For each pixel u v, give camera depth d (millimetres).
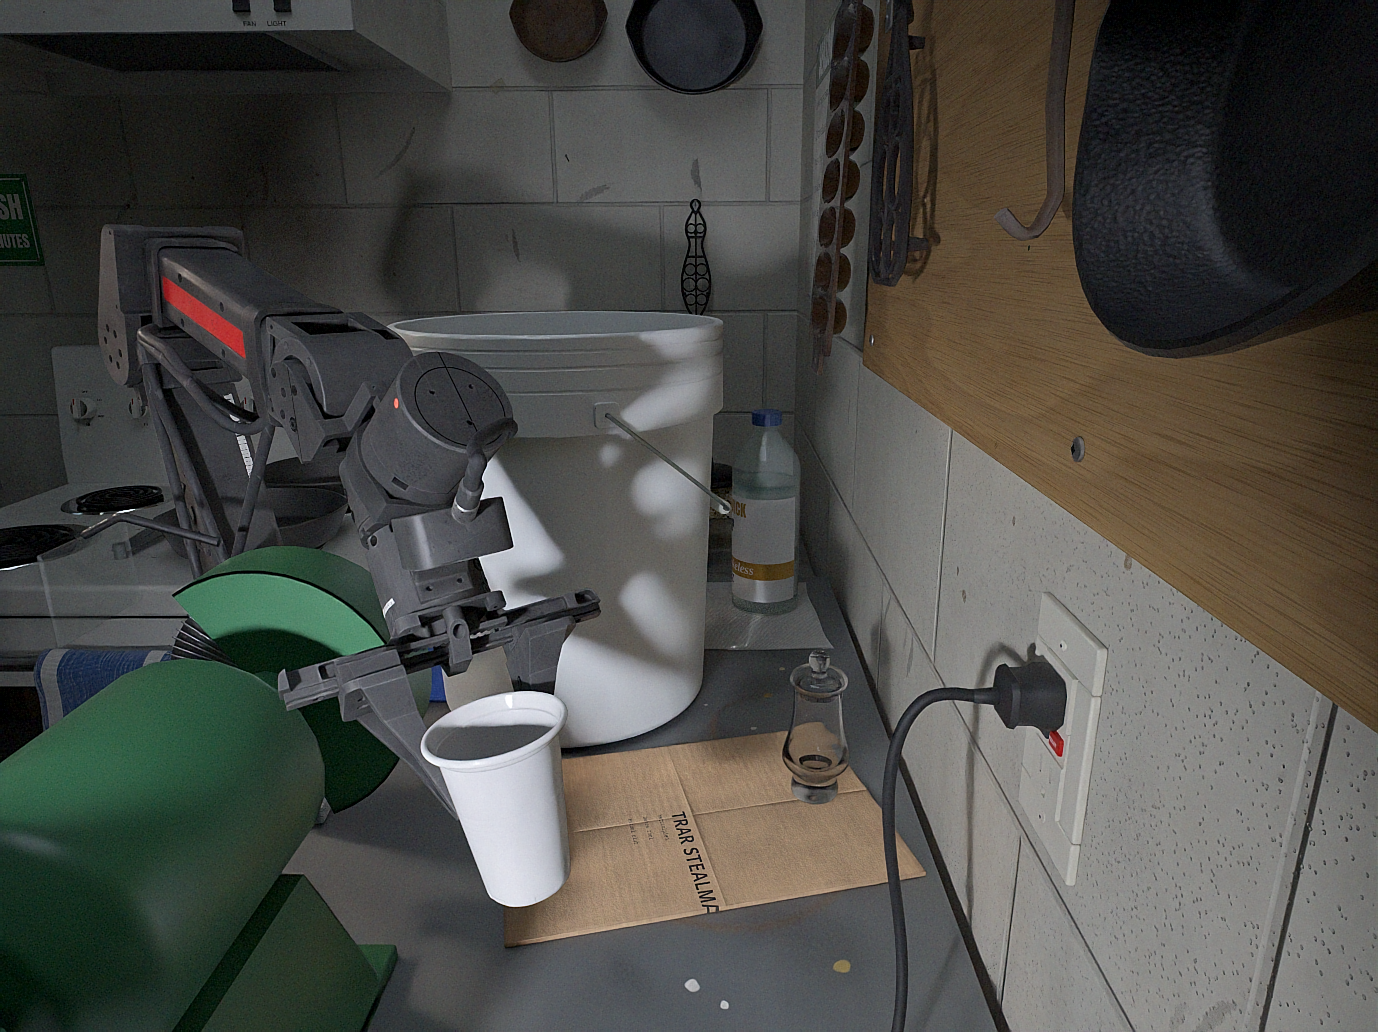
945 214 585
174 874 367
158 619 1180
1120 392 337
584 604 508
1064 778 428
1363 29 184
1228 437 267
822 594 1160
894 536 837
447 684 839
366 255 1724
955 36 561
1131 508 329
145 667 470
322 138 1664
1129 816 371
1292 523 238
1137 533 324
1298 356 236
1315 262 184
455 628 458
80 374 1656
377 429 447
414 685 580
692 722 845
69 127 1664
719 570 1396
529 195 1689
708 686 915
